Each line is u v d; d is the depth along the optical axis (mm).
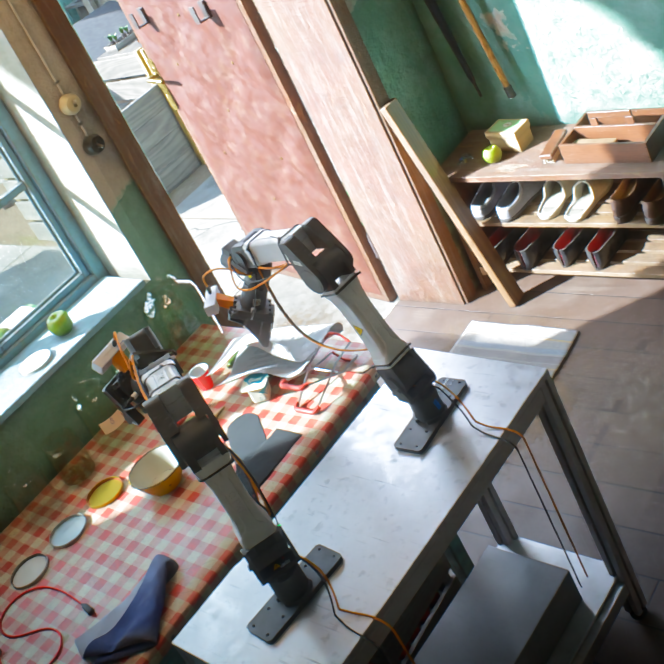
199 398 1661
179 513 2119
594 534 2208
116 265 2770
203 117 4066
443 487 1873
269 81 3560
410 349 2015
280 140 3746
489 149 3428
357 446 2078
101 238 2730
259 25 3464
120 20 7302
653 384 2939
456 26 3496
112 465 2376
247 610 1812
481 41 3388
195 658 1777
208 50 3730
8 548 2263
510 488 2832
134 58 5925
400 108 3394
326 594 1767
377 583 1740
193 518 2086
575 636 2171
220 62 3721
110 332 2609
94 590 2019
